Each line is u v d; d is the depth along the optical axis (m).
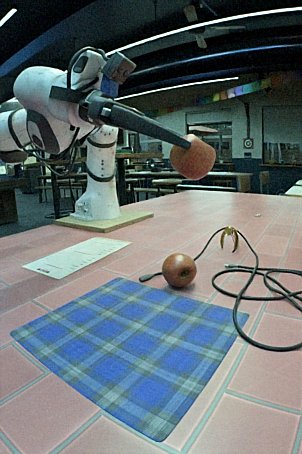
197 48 3.782
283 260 0.579
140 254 0.659
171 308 0.408
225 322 0.362
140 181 8.524
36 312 0.395
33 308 0.407
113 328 0.358
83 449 0.175
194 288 0.474
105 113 0.326
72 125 0.421
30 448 0.168
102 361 0.290
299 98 5.283
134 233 0.851
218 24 3.430
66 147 0.506
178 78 5.863
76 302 0.429
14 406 0.212
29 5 2.519
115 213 1.008
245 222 0.953
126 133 8.399
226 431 0.190
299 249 0.644
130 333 0.346
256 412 0.207
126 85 6.672
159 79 6.079
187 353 0.302
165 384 0.254
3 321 0.363
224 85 6.235
